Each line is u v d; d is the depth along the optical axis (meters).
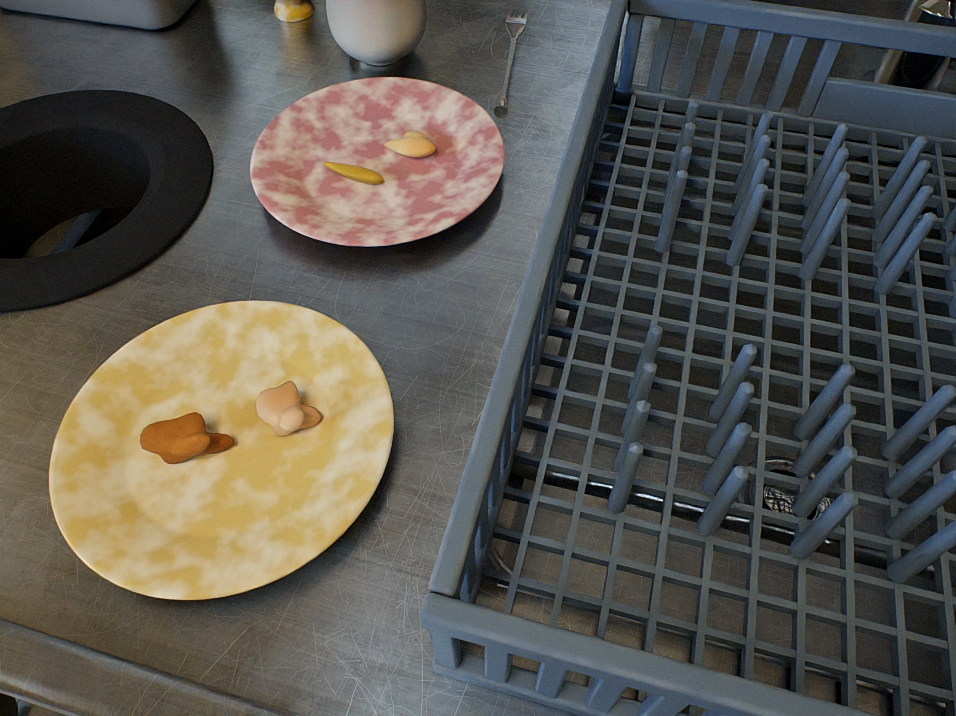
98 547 0.395
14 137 0.615
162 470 0.432
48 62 0.682
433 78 0.663
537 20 0.717
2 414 0.463
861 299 0.703
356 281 0.525
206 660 0.377
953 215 0.523
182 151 0.599
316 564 0.406
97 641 0.383
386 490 0.431
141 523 0.411
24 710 1.163
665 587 0.659
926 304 0.686
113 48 0.694
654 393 0.778
